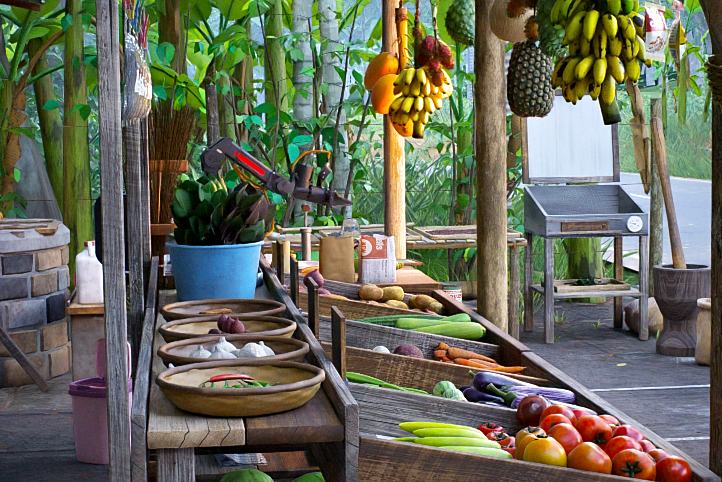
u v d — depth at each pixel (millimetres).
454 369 3051
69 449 5988
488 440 2301
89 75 11503
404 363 3037
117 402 2062
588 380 7338
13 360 7335
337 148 10037
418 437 2424
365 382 2874
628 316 8902
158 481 2093
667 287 7969
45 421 6540
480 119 3894
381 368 3032
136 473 2071
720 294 2196
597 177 8992
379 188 11020
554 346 8395
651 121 8497
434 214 10743
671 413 6518
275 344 2594
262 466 4566
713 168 2200
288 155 10053
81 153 9600
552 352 8192
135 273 3184
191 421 2141
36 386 7353
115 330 2054
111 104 2028
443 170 12609
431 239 8263
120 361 2058
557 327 9115
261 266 4054
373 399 2569
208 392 2117
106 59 2023
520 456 2242
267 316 2852
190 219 3329
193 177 3645
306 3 9870
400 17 5369
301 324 2884
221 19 12124
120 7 10617
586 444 2193
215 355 2431
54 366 7558
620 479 2158
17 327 7336
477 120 3904
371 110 9963
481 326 3679
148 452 2248
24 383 7385
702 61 35504
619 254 8995
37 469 5655
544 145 8970
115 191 2038
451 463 2125
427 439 2286
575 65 2845
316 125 9879
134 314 3192
